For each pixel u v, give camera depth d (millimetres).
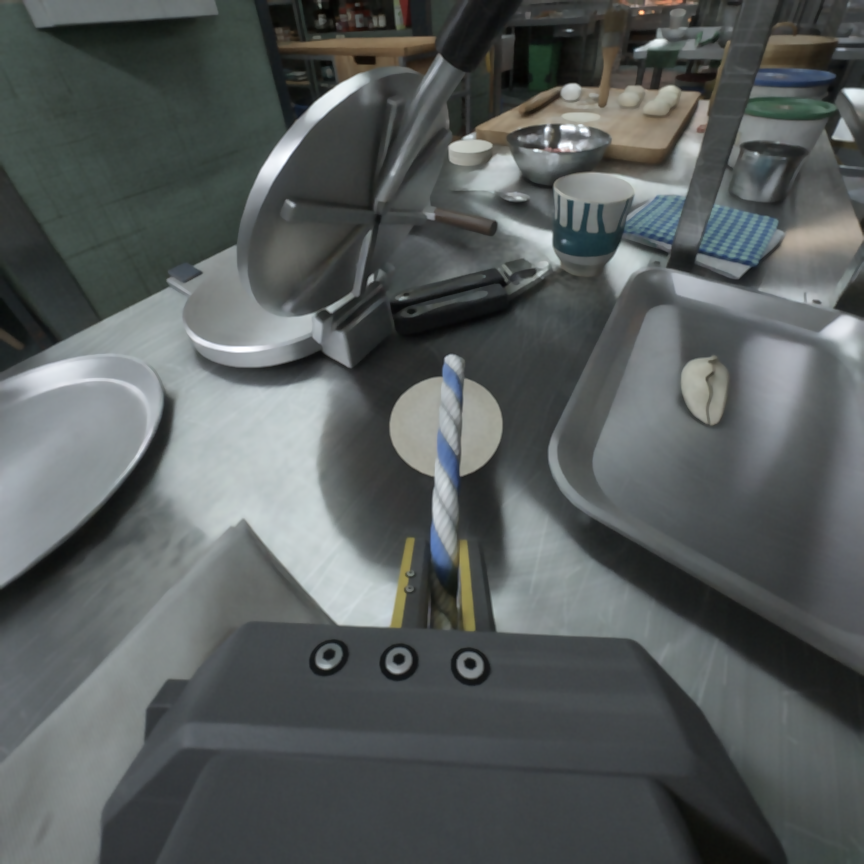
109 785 166
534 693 79
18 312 1286
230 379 358
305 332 354
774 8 307
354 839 60
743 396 309
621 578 219
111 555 244
